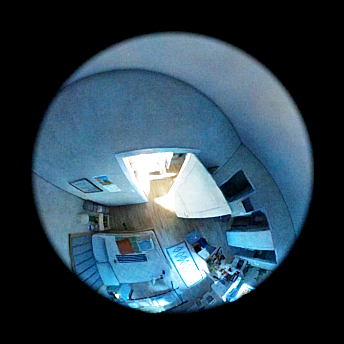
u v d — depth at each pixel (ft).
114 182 2.203
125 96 0.391
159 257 1.777
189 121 1.393
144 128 1.209
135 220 4.773
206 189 2.256
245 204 3.191
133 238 2.423
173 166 11.364
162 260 1.650
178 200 5.102
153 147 1.798
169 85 0.461
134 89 0.349
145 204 6.354
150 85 0.384
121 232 2.734
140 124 1.078
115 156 1.345
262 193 1.695
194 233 4.528
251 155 2.736
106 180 1.842
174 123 1.360
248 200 2.948
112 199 3.491
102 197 2.681
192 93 0.662
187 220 6.067
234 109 0.563
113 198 3.412
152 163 7.392
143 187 7.652
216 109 1.046
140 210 5.716
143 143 1.549
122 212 4.773
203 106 0.989
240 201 4.013
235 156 4.543
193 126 1.565
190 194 3.351
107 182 1.956
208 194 2.166
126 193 3.477
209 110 1.098
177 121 1.328
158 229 4.813
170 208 6.768
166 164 10.525
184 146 2.190
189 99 0.810
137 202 5.923
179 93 0.657
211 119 1.392
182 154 13.441
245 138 1.704
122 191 3.095
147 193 7.297
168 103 0.847
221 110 1.056
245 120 0.592
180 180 4.133
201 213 2.593
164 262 1.532
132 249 1.640
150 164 7.221
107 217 3.301
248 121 0.519
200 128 1.672
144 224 4.802
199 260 2.193
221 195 1.600
